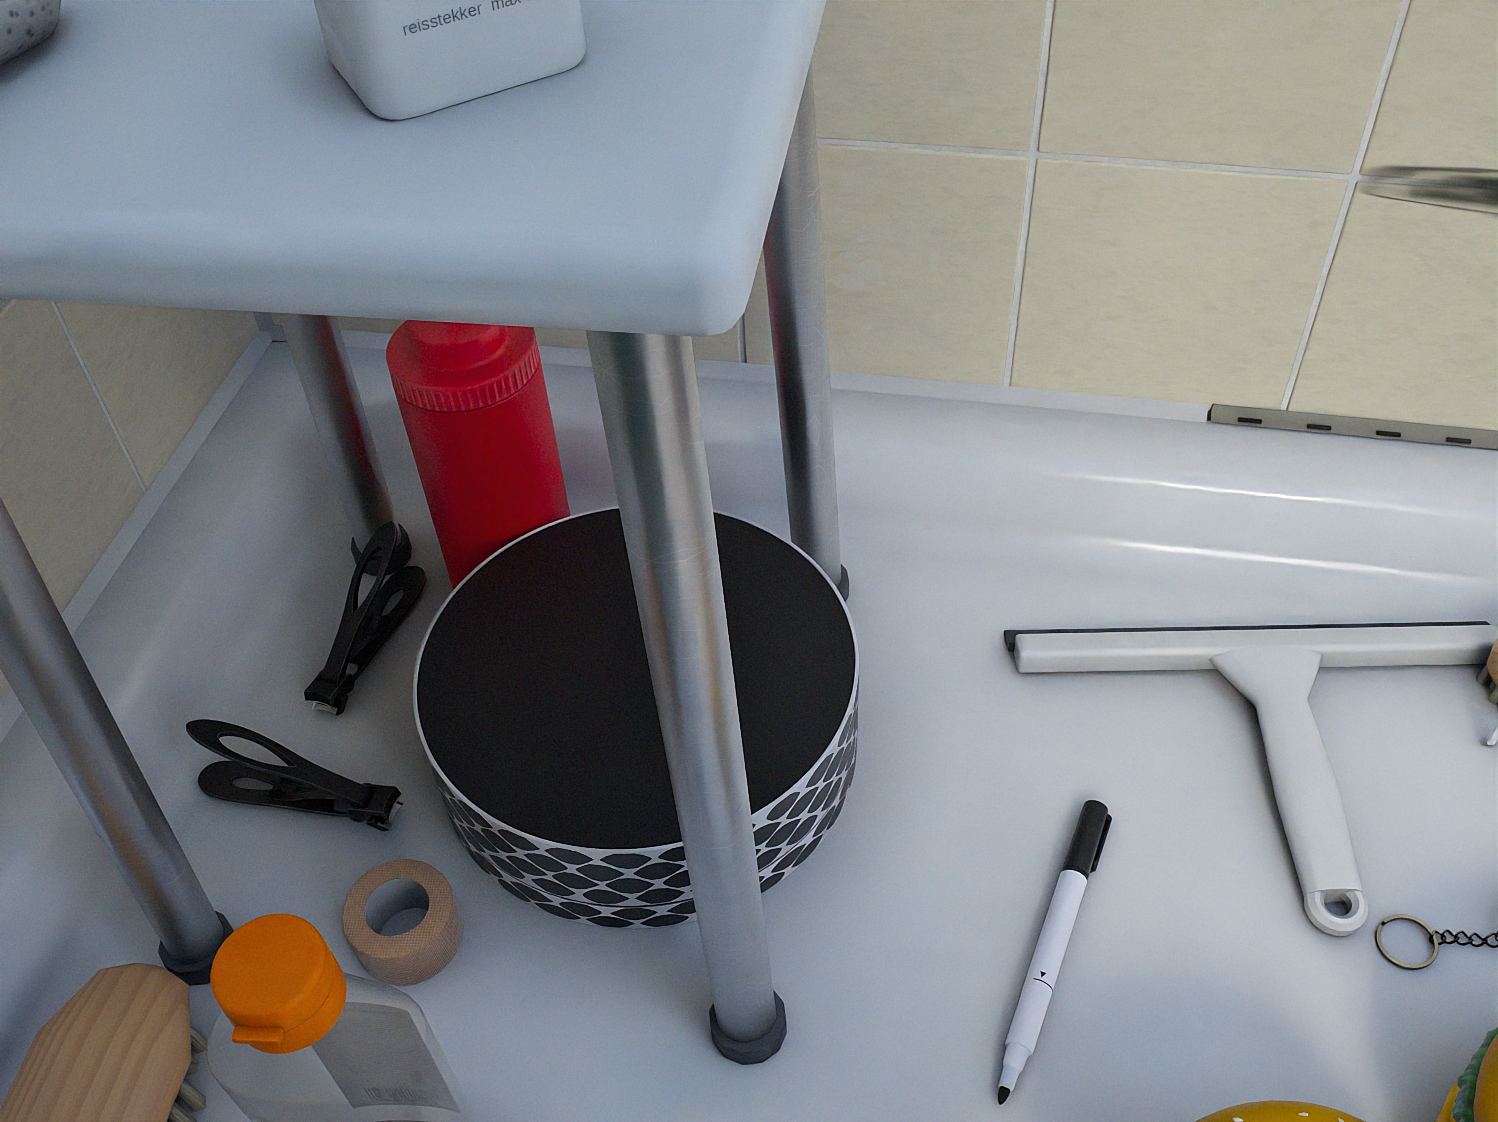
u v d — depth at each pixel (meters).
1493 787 0.625
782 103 0.316
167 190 0.293
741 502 0.764
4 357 0.610
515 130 0.303
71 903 0.596
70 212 0.290
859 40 0.628
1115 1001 0.563
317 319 0.621
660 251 0.271
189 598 0.687
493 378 0.614
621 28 0.336
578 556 0.664
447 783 0.576
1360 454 0.718
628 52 0.326
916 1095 0.540
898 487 0.744
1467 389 0.701
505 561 0.664
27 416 0.630
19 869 0.579
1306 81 0.601
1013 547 0.740
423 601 0.736
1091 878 0.603
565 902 0.588
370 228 0.280
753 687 0.604
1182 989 0.565
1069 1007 0.563
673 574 0.361
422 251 0.278
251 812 0.646
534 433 0.651
